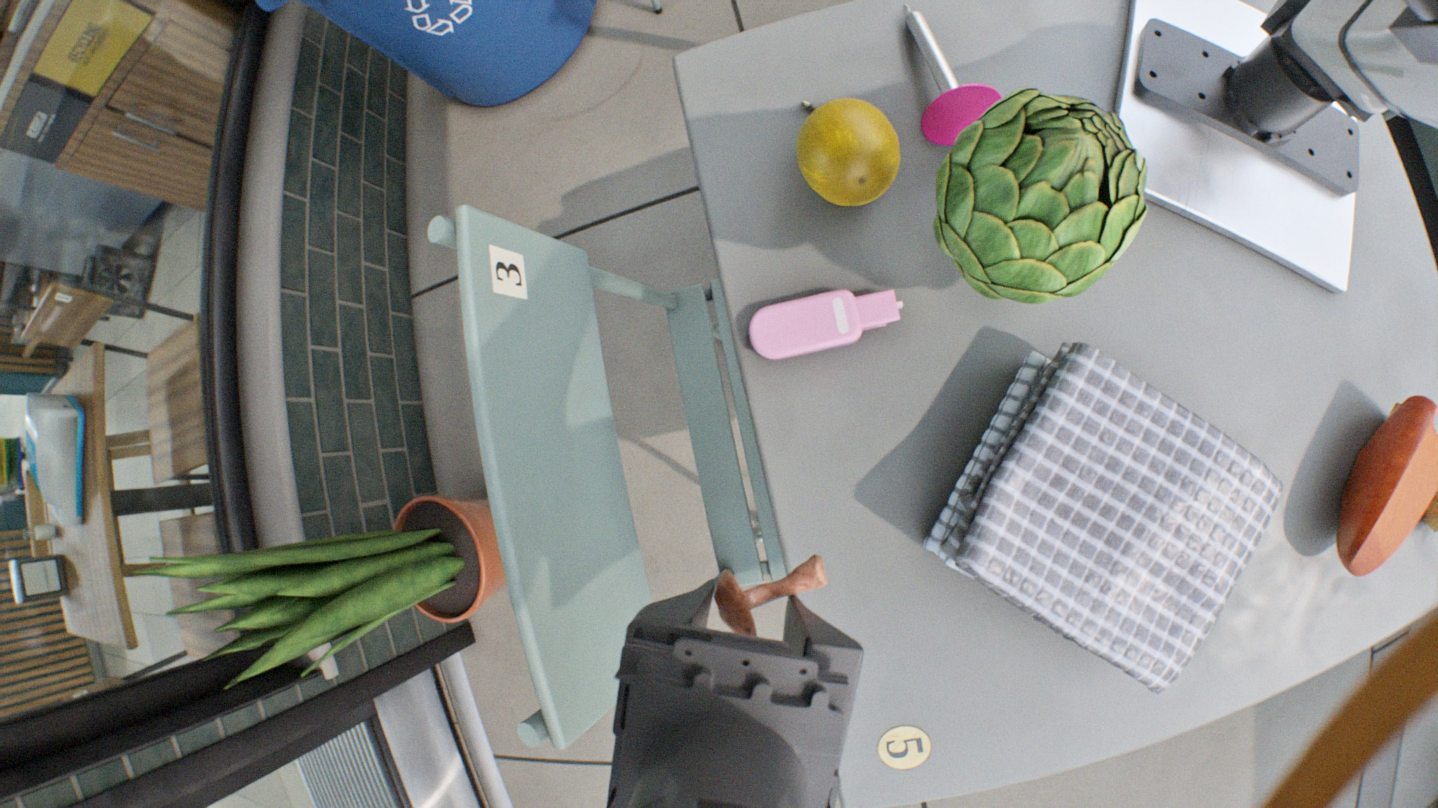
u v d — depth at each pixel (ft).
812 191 1.163
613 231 3.932
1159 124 0.973
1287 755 2.572
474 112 4.331
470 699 3.944
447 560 3.001
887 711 1.050
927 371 1.089
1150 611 0.766
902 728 1.039
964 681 1.023
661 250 3.841
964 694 1.021
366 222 3.863
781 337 1.087
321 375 3.194
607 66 4.068
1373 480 0.742
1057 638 0.990
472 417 4.085
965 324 1.080
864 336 1.120
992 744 0.996
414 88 4.549
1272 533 0.897
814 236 1.155
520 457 1.082
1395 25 0.206
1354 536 0.741
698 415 2.151
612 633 1.208
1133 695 0.939
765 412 1.151
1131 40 0.993
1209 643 0.910
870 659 1.068
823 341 1.071
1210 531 0.750
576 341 1.379
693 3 3.958
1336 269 0.860
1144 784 2.840
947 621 1.043
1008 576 0.799
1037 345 1.046
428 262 4.298
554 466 1.181
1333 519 0.859
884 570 1.078
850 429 1.113
